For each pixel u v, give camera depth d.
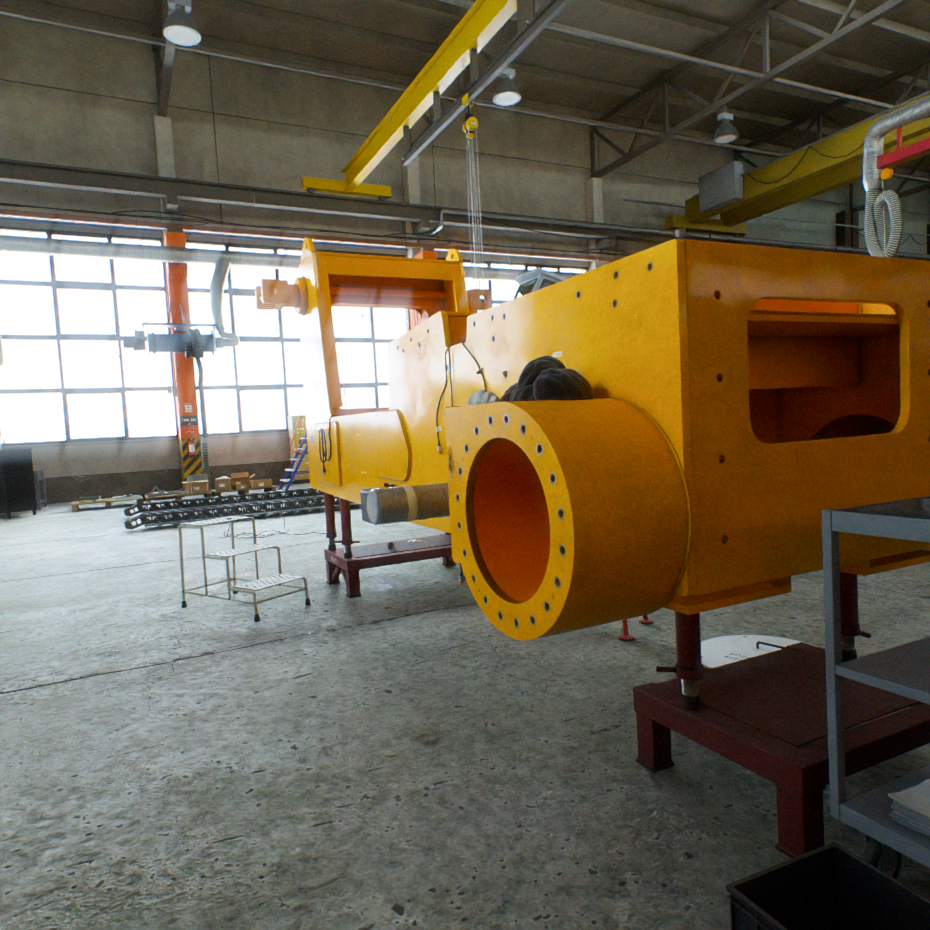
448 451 2.208
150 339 14.033
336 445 4.605
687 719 2.105
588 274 2.082
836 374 2.501
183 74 15.672
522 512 2.222
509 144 19.477
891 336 2.454
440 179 18.564
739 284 1.856
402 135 13.556
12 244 13.154
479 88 10.514
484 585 2.053
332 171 17.247
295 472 14.706
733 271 1.844
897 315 2.203
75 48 14.733
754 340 2.311
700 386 1.805
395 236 18.040
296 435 16.551
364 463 4.154
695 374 1.796
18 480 12.060
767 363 2.342
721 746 1.990
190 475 14.124
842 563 2.082
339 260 4.956
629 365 1.946
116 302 15.188
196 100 15.806
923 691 1.497
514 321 2.483
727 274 1.835
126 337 15.291
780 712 2.078
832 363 2.490
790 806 1.800
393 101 17.907
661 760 2.282
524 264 19.802
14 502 11.995
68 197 14.743
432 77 11.979
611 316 2.000
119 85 15.112
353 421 4.288
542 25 8.963
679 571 1.817
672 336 1.789
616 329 1.985
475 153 19.008
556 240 20.281
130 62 15.195
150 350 14.118
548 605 1.762
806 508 2.003
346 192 16.519
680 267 1.761
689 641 2.101
